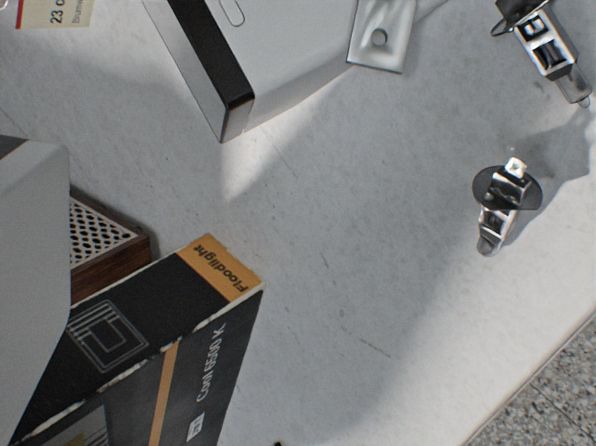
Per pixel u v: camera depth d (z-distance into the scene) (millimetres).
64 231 68
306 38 238
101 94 422
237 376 439
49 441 306
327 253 346
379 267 326
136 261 428
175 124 386
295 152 333
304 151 329
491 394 311
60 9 385
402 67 237
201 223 405
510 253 277
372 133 299
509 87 251
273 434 441
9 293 57
